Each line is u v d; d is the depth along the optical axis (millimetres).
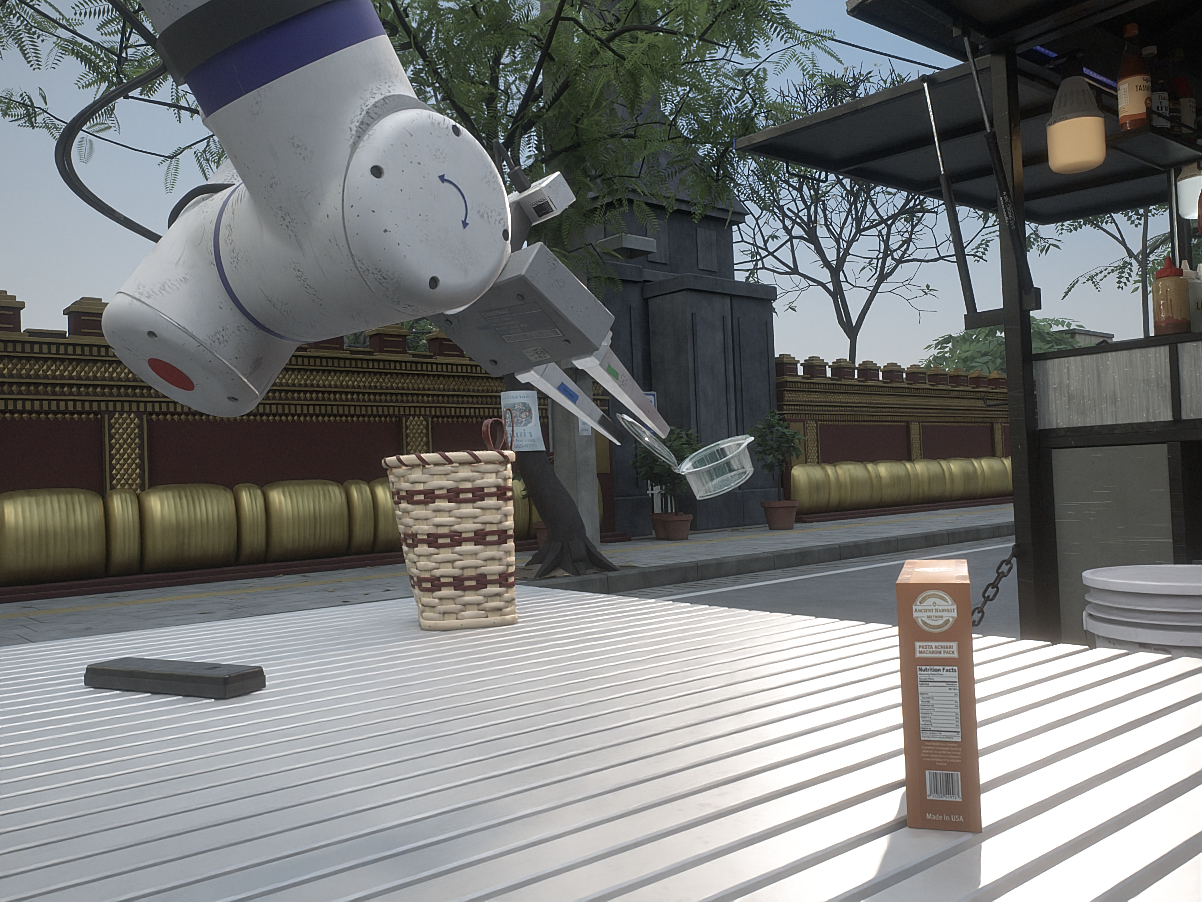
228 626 1412
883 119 2627
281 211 476
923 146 2799
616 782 612
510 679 945
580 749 690
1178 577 1580
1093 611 1620
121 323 549
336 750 714
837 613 6049
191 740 761
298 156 458
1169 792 559
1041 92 2430
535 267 691
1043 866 471
